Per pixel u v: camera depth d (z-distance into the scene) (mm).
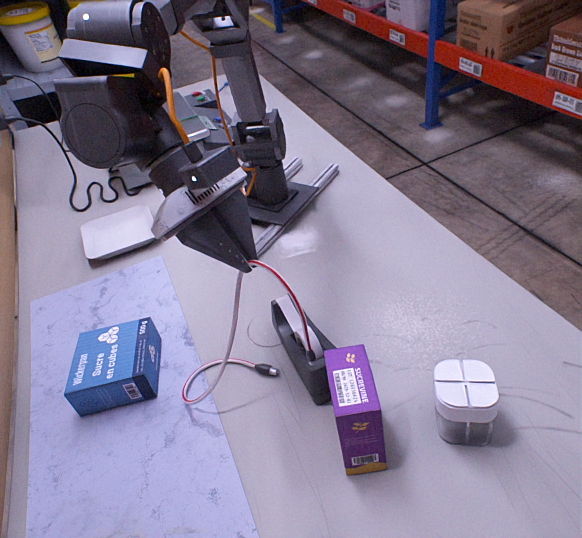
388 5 2964
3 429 716
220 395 715
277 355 752
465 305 769
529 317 734
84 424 717
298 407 679
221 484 617
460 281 808
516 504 556
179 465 645
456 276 818
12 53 1829
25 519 635
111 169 1263
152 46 481
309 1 3849
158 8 519
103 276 965
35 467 682
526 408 632
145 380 701
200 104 1409
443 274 826
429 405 652
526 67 2228
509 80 2281
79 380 705
